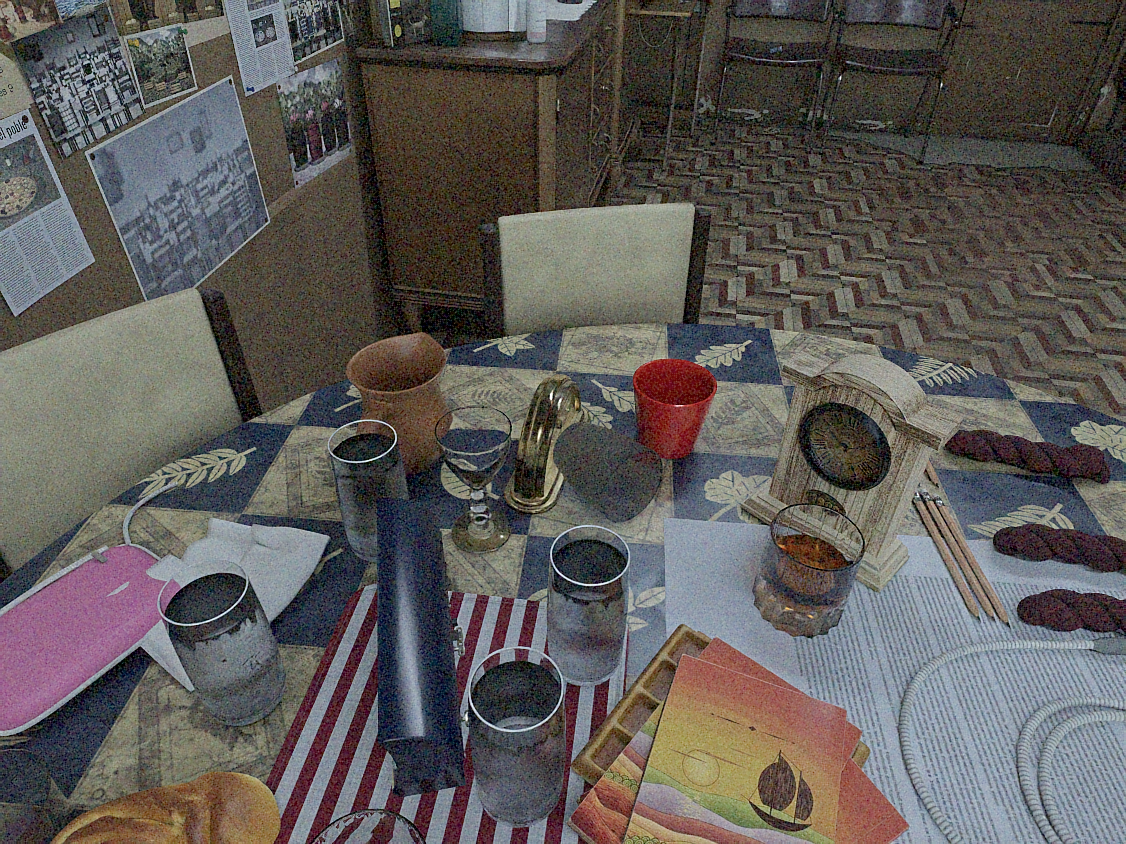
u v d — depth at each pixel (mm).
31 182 1005
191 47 1277
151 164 1219
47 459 793
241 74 1419
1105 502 840
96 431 824
